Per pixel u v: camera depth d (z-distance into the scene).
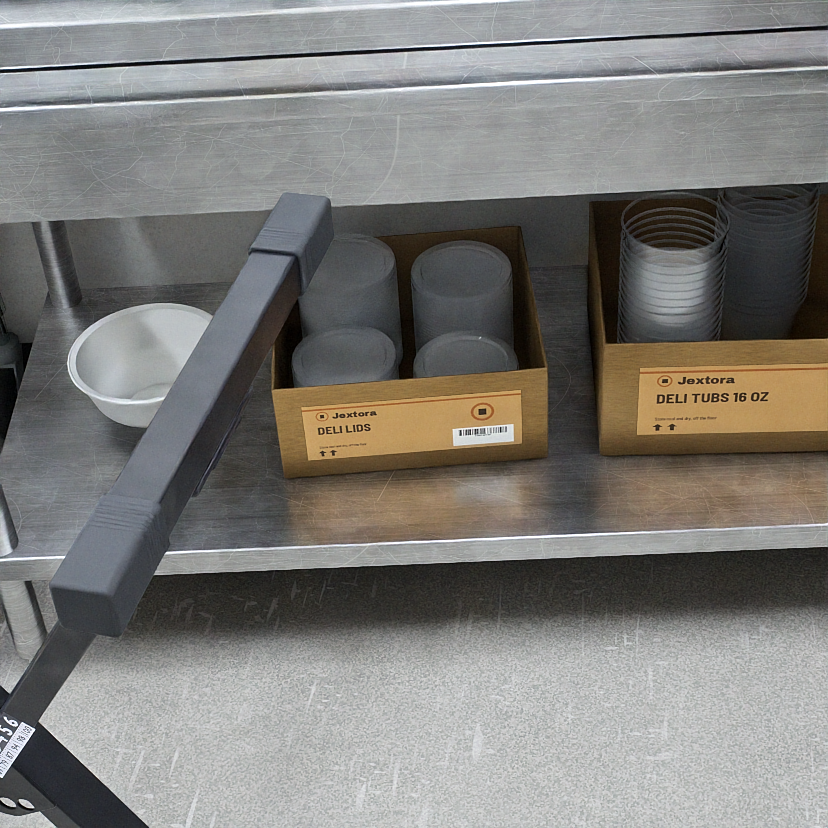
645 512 1.716
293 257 0.978
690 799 1.694
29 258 2.117
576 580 1.945
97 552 0.787
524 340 1.949
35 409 1.907
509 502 1.740
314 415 1.730
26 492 1.796
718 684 1.810
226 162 1.366
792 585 1.920
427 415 1.739
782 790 1.696
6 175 1.373
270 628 1.913
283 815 1.707
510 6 1.260
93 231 2.089
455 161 1.366
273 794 1.729
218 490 1.780
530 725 1.781
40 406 1.911
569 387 1.884
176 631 1.918
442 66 1.307
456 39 1.278
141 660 1.886
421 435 1.757
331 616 1.922
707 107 1.333
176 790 1.740
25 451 1.850
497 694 1.817
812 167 1.372
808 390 1.717
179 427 0.860
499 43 1.301
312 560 1.718
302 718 1.806
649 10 1.263
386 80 1.294
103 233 2.092
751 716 1.773
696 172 1.375
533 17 1.266
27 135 1.347
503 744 1.763
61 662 1.046
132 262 2.122
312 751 1.770
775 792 1.695
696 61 1.290
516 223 2.085
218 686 1.849
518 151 1.360
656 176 1.377
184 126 1.342
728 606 1.899
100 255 2.114
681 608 1.901
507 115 1.337
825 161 1.368
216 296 2.063
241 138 1.350
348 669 1.857
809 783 1.701
